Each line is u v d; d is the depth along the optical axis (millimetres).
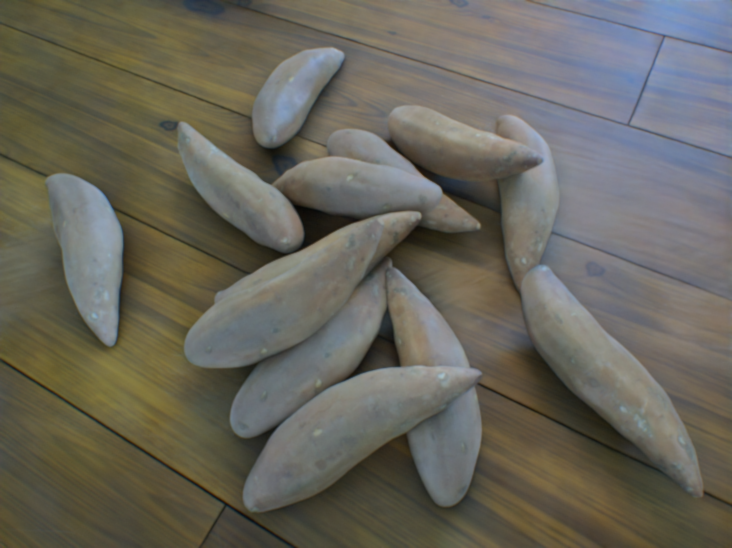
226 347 406
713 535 388
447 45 691
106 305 479
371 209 469
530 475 414
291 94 587
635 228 530
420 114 550
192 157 528
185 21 743
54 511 416
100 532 407
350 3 748
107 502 418
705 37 677
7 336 498
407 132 550
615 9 715
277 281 408
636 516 396
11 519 414
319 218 554
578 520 396
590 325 413
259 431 420
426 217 511
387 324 487
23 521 413
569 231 531
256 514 408
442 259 521
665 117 607
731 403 436
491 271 511
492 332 478
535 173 504
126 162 607
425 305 451
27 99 672
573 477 412
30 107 664
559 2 728
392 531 398
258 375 419
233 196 506
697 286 494
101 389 466
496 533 394
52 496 422
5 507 419
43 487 426
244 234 547
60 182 530
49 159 615
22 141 633
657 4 716
